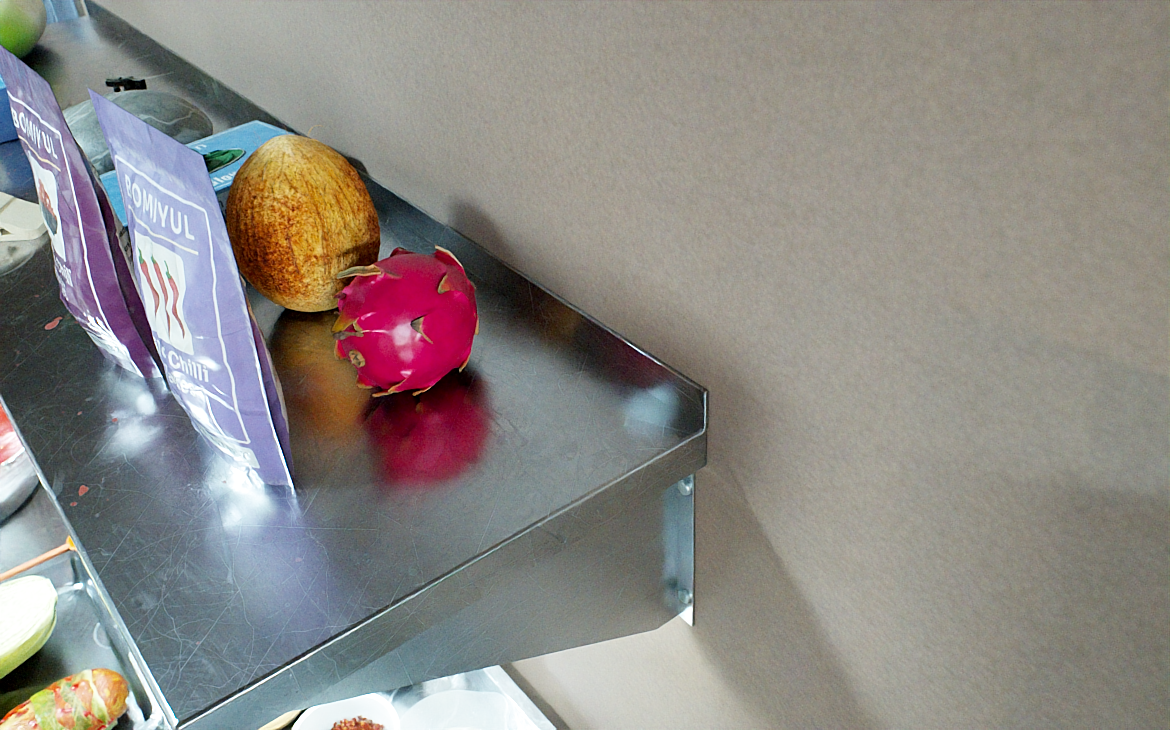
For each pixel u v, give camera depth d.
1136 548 0.433
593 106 0.616
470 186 0.785
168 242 0.565
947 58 0.411
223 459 0.653
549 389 0.699
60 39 1.445
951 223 0.442
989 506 0.491
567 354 0.733
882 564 0.573
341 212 0.733
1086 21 0.361
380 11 0.787
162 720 1.188
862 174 0.470
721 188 0.553
